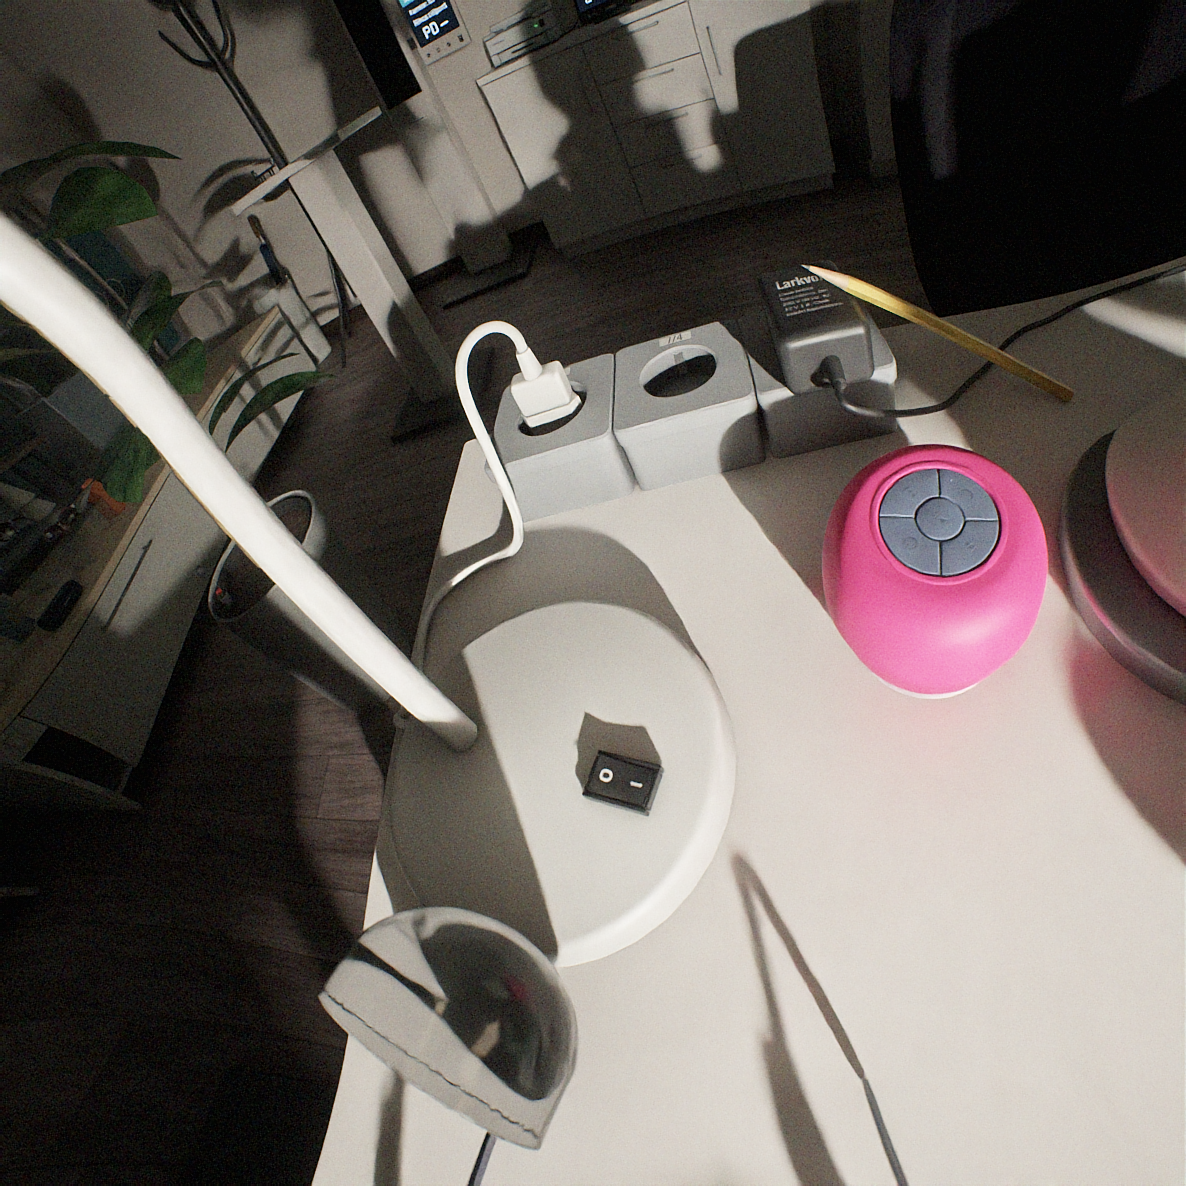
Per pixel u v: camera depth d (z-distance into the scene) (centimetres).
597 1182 14.7
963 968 14.6
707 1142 14.4
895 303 23.7
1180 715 16.1
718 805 20.1
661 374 32.9
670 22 166.4
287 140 231.2
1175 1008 13.0
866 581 18.5
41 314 10.2
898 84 66.9
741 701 23.6
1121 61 65.1
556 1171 15.1
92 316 10.7
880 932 16.3
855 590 18.8
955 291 74.5
